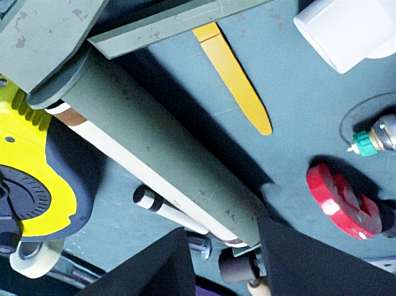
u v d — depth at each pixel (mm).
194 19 204
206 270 502
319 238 431
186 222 381
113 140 234
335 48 193
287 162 335
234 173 349
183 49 252
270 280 54
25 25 195
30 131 253
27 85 219
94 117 219
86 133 232
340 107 286
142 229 429
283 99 282
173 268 51
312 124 300
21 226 345
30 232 353
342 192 317
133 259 52
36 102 214
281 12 231
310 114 292
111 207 397
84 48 220
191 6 200
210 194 281
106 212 405
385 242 432
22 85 218
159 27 205
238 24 238
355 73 263
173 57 257
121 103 224
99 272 516
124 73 236
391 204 377
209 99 284
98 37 208
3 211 313
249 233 316
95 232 437
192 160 266
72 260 491
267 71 264
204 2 199
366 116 292
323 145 318
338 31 191
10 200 306
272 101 284
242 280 436
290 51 251
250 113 287
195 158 269
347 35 191
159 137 245
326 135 309
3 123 248
